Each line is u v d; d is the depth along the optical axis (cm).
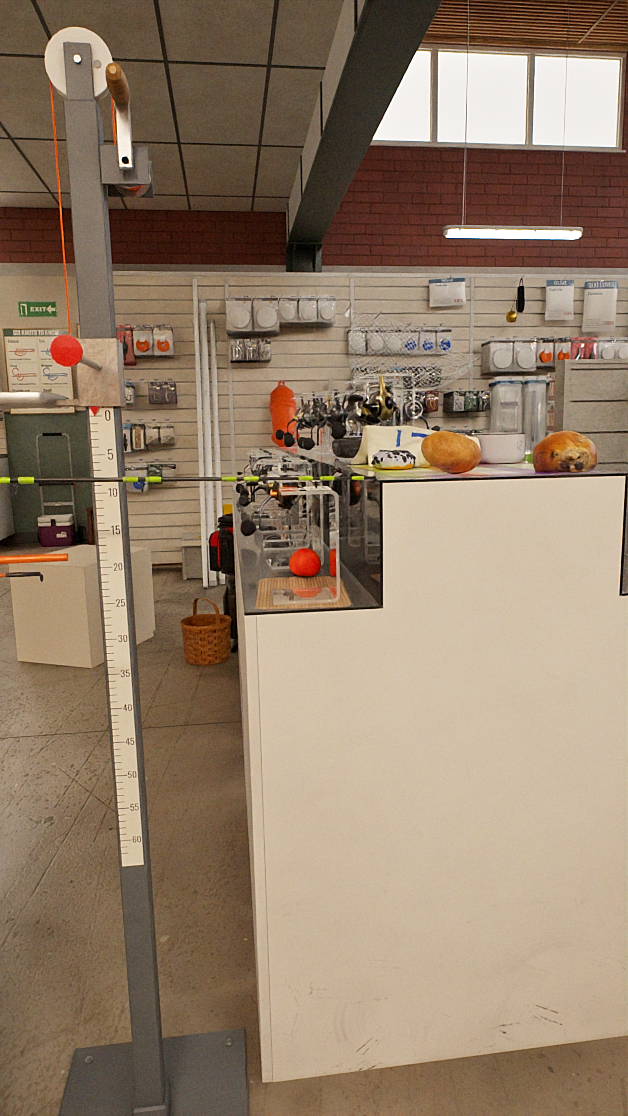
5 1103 116.4
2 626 407.7
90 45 86.0
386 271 726.0
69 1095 116.5
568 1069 120.5
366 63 354.6
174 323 534.9
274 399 524.0
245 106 473.6
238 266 707.0
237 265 706.7
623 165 738.9
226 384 547.0
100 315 90.6
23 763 236.9
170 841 190.1
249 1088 118.2
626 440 334.0
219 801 210.1
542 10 653.3
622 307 576.6
